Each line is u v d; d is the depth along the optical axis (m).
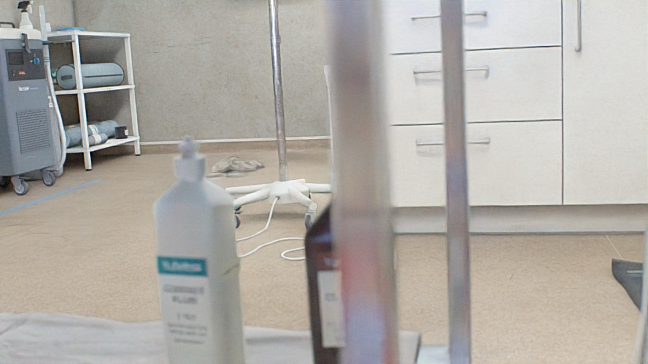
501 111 2.028
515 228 2.147
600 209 2.085
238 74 4.537
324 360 0.736
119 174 3.894
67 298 1.766
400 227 2.222
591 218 2.095
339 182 0.310
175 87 4.643
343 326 0.322
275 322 1.528
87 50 4.729
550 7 1.952
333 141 0.308
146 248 2.228
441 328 1.441
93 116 4.804
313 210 2.349
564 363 1.243
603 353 1.273
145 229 2.498
